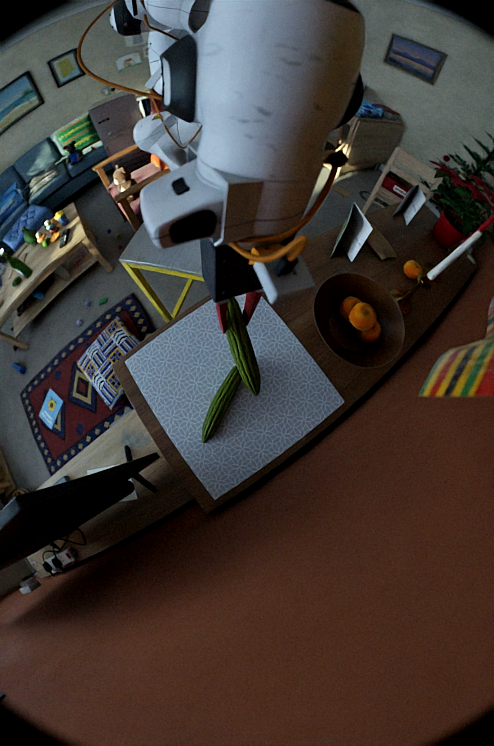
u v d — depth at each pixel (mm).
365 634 65
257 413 509
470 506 94
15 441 1199
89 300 1423
